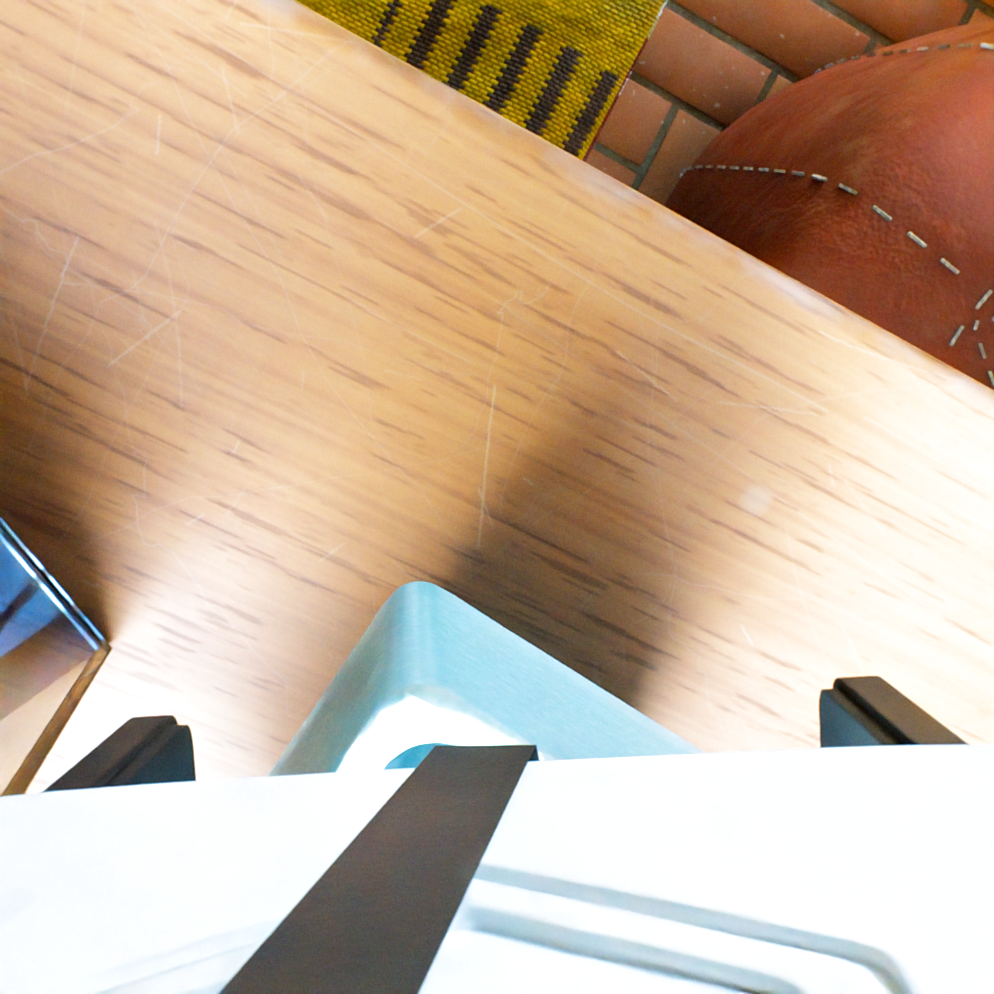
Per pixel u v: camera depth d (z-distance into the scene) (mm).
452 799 65
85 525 194
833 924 52
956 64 569
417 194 185
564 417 197
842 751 76
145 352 187
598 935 51
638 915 53
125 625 199
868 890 55
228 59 177
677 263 192
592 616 207
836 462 204
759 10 810
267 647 202
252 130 180
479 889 57
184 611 199
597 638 208
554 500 201
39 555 194
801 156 611
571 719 135
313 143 182
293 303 188
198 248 184
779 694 214
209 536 196
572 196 188
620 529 203
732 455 202
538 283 191
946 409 203
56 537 194
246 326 188
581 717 139
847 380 200
